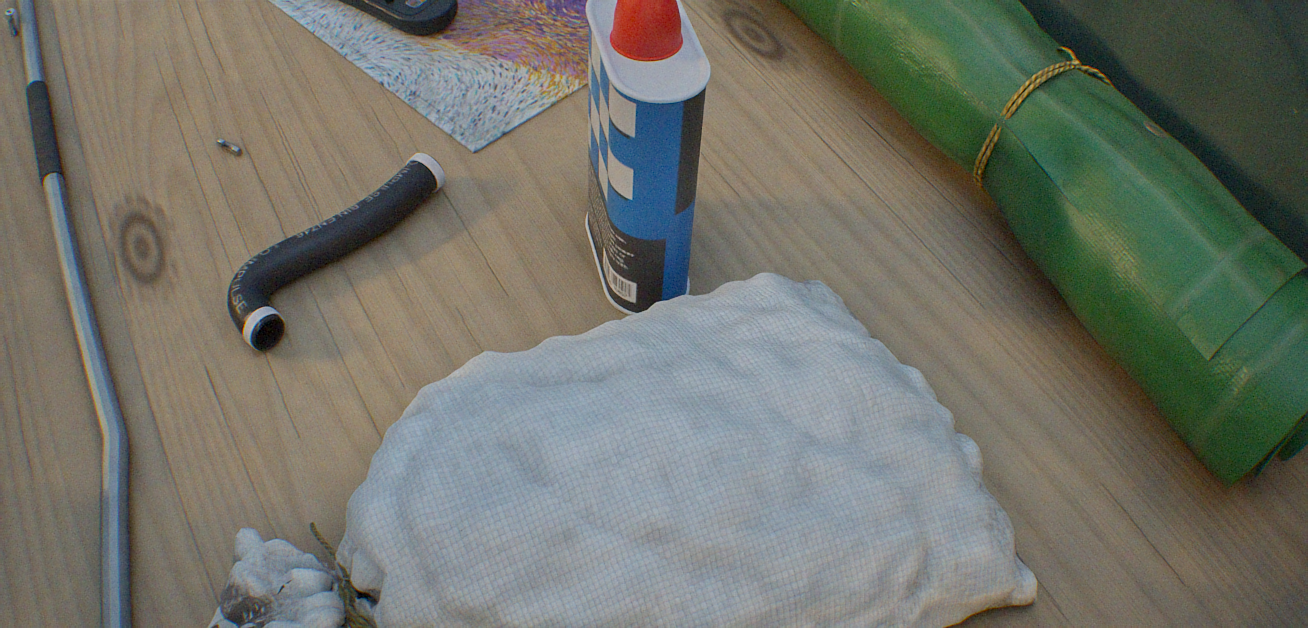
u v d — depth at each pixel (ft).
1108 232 1.968
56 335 2.024
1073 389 2.095
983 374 2.108
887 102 2.629
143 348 2.022
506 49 2.668
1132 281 1.922
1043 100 2.160
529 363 1.745
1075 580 1.820
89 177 2.322
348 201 2.311
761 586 1.532
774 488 1.570
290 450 1.902
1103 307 1.989
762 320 1.813
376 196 2.210
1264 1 2.000
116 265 2.155
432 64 2.617
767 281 1.980
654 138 1.809
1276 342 1.745
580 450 1.534
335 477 1.874
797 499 1.582
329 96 2.533
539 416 1.576
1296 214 2.125
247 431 1.920
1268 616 1.771
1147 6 2.294
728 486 1.536
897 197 2.415
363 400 1.985
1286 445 1.800
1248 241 1.871
